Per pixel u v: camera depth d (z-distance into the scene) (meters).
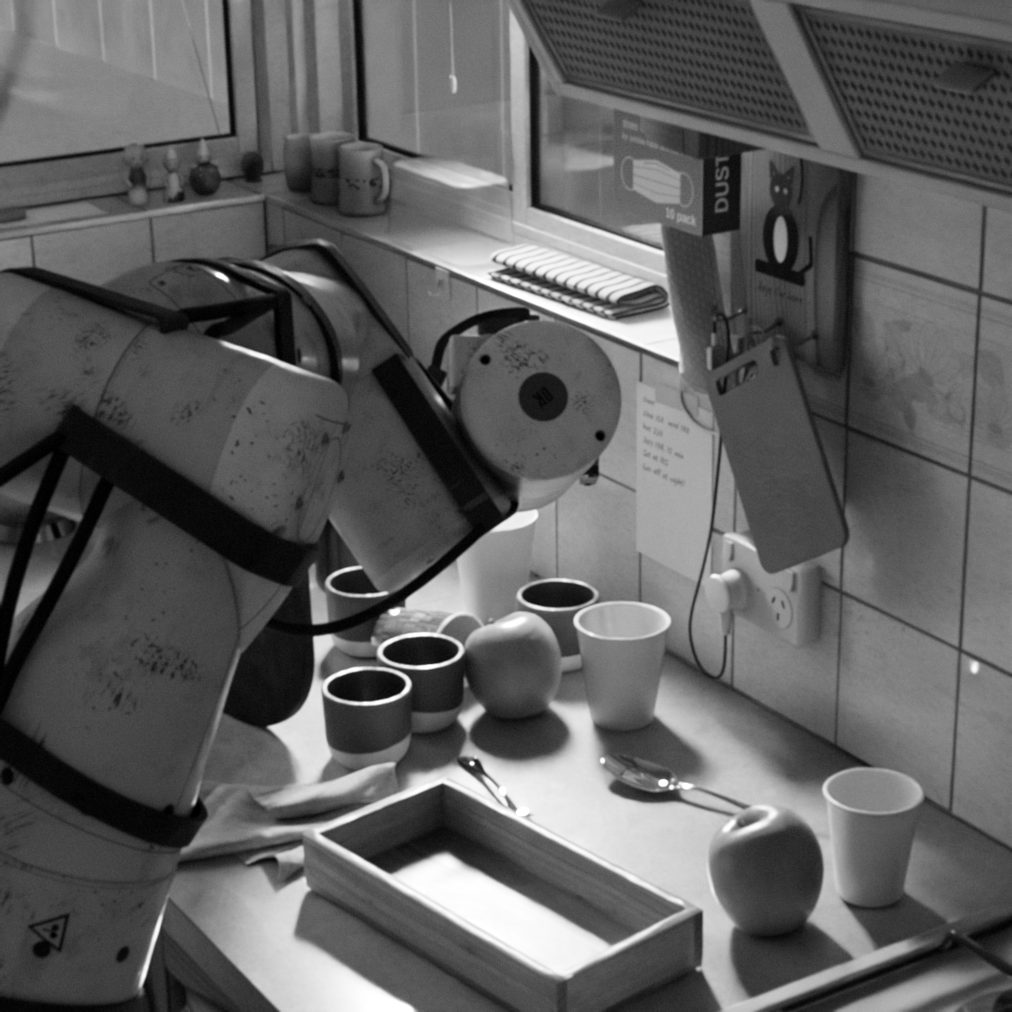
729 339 2.049
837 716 2.096
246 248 2.909
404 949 1.792
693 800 2.015
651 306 2.352
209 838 1.946
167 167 2.856
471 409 1.379
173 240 2.852
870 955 1.716
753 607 2.126
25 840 1.014
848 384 1.987
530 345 1.384
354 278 1.413
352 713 2.045
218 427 1.003
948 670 1.946
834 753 2.096
